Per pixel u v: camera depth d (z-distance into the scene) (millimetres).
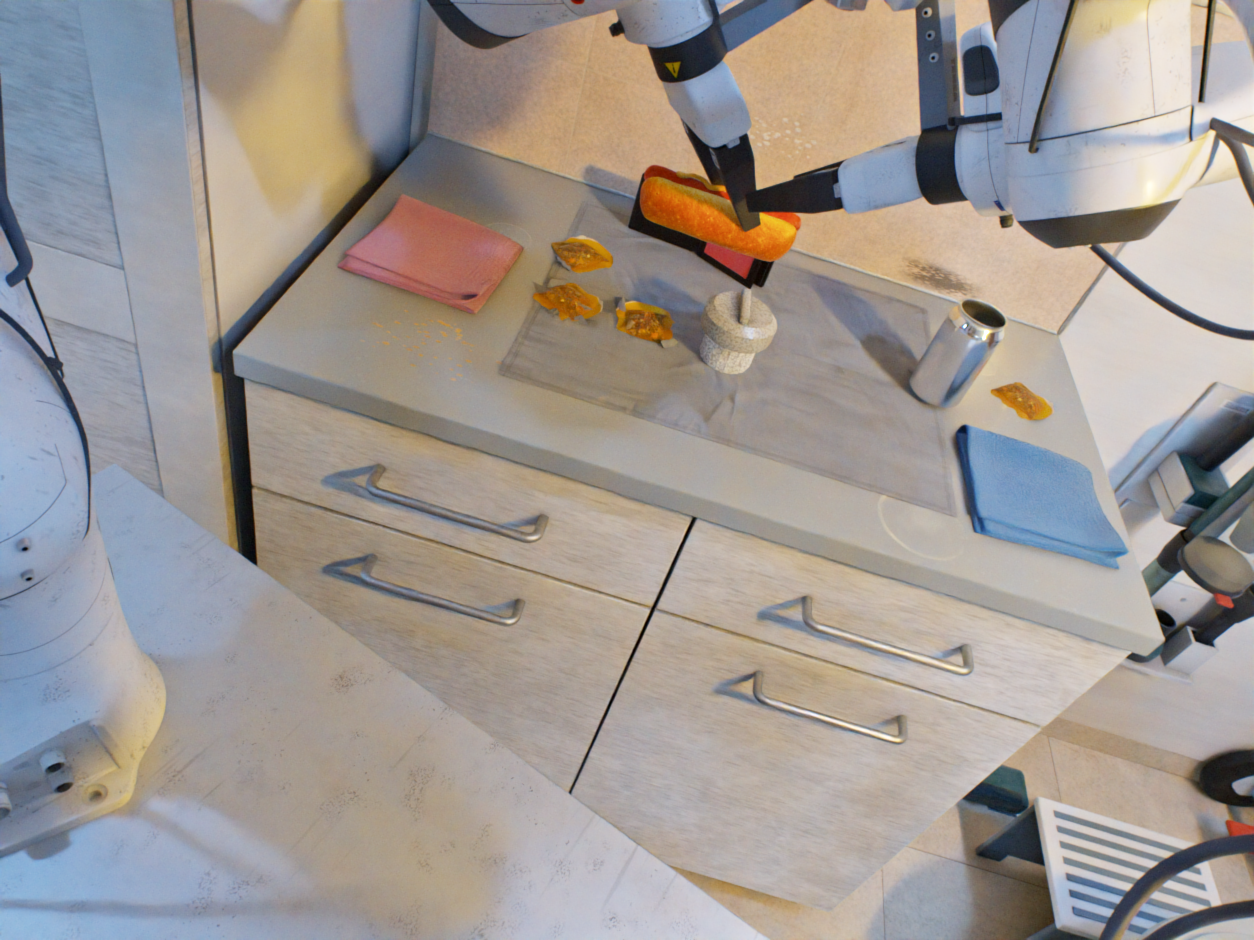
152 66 665
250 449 936
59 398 432
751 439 920
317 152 953
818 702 1050
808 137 1139
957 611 903
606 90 1146
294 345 854
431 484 920
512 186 1181
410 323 922
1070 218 498
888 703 1026
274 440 920
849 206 659
